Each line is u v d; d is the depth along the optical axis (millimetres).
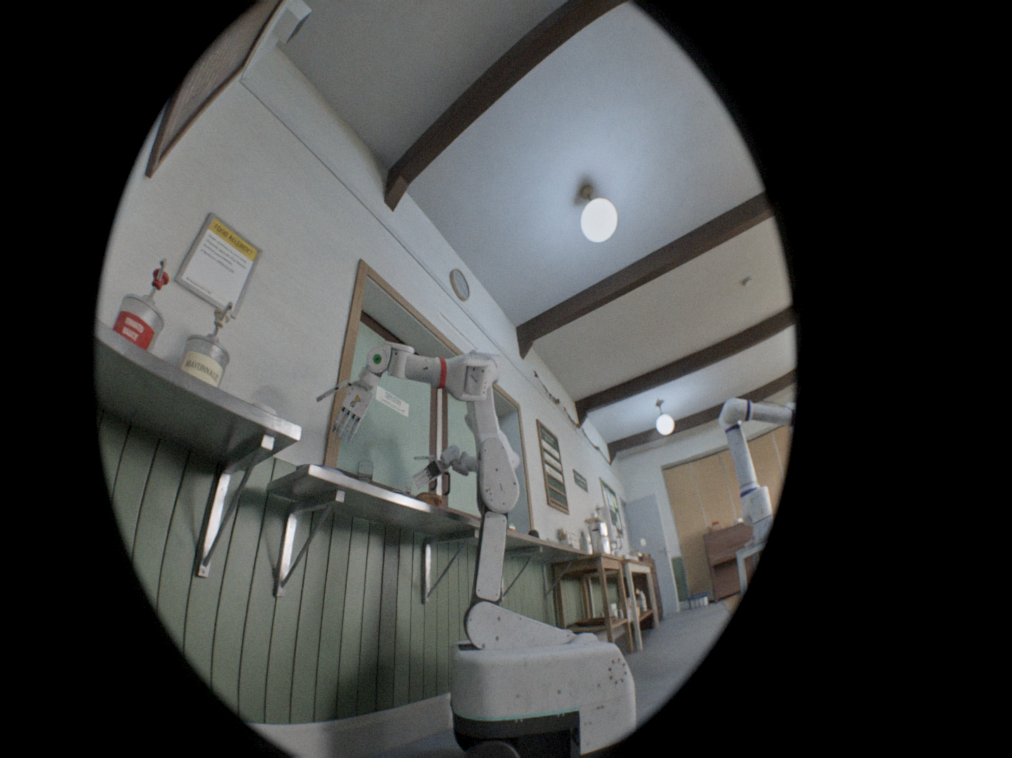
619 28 1699
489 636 1019
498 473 1274
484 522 1237
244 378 1142
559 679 833
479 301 3222
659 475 6764
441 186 2597
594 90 2017
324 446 1341
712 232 2657
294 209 1578
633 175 2465
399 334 2299
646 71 1875
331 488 955
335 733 956
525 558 2437
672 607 5341
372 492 1011
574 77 1967
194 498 889
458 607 1684
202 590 824
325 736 924
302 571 1097
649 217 2749
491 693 820
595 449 5512
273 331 1298
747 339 3834
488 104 1957
